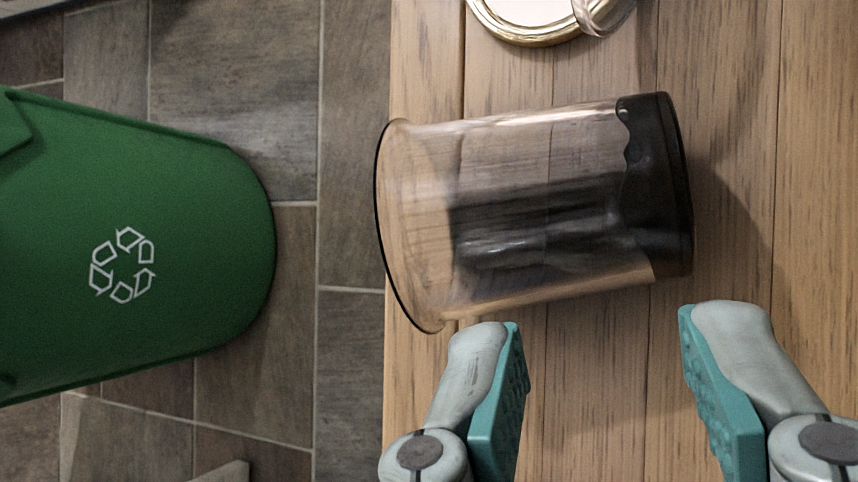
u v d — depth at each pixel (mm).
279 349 1492
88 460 1869
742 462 73
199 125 1620
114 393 1804
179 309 1243
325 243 1421
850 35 200
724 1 217
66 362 1079
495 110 260
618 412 236
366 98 1362
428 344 277
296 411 1467
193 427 1645
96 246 1033
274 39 1491
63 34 1915
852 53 199
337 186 1403
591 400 241
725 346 87
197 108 1624
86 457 1873
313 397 1446
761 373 79
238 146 1552
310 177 1440
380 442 1352
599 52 239
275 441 1505
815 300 205
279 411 1493
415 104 279
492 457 83
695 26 222
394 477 78
